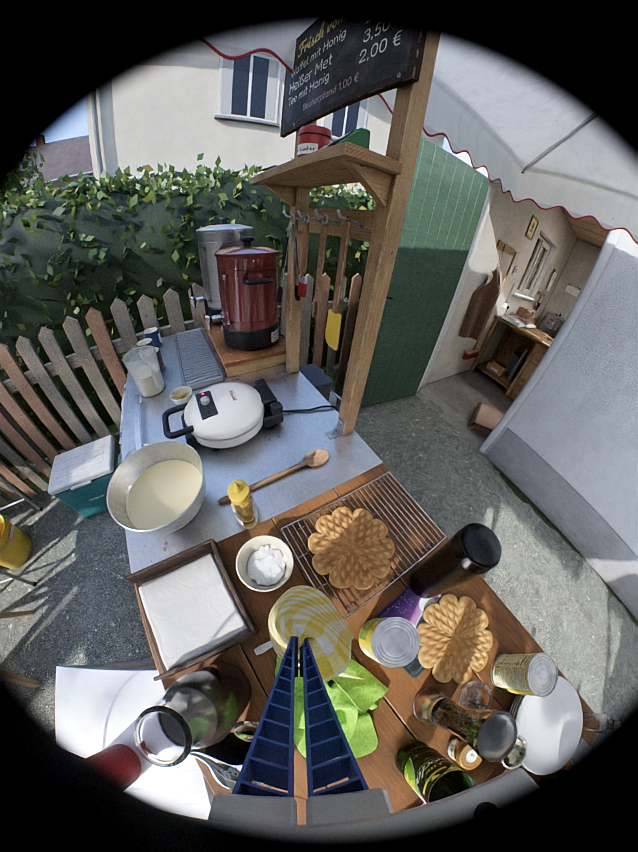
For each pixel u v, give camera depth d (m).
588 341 1.004
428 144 0.787
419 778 0.134
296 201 0.484
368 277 0.405
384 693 0.276
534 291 2.797
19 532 0.823
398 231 0.341
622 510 1.001
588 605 1.004
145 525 0.382
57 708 0.193
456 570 0.306
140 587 0.342
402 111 0.193
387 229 0.329
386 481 0.578
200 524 0.464
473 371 3.096
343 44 0.154
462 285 1.765
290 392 0.813
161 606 0.329
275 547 0.437
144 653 0.742
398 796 0.154
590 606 0.997
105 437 1.163
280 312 1.446
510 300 2.475
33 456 0.952
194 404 0.581
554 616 0.991
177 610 0.331
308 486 0.568
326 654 0.128
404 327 1.714
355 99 0.218
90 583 0.883
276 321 0.818
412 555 0.473
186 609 0.336
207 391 0.615
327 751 0.052
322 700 0.082
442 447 1.954
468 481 1.724
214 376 0.829
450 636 0.346
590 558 1.218
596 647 0.795
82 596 0.822
